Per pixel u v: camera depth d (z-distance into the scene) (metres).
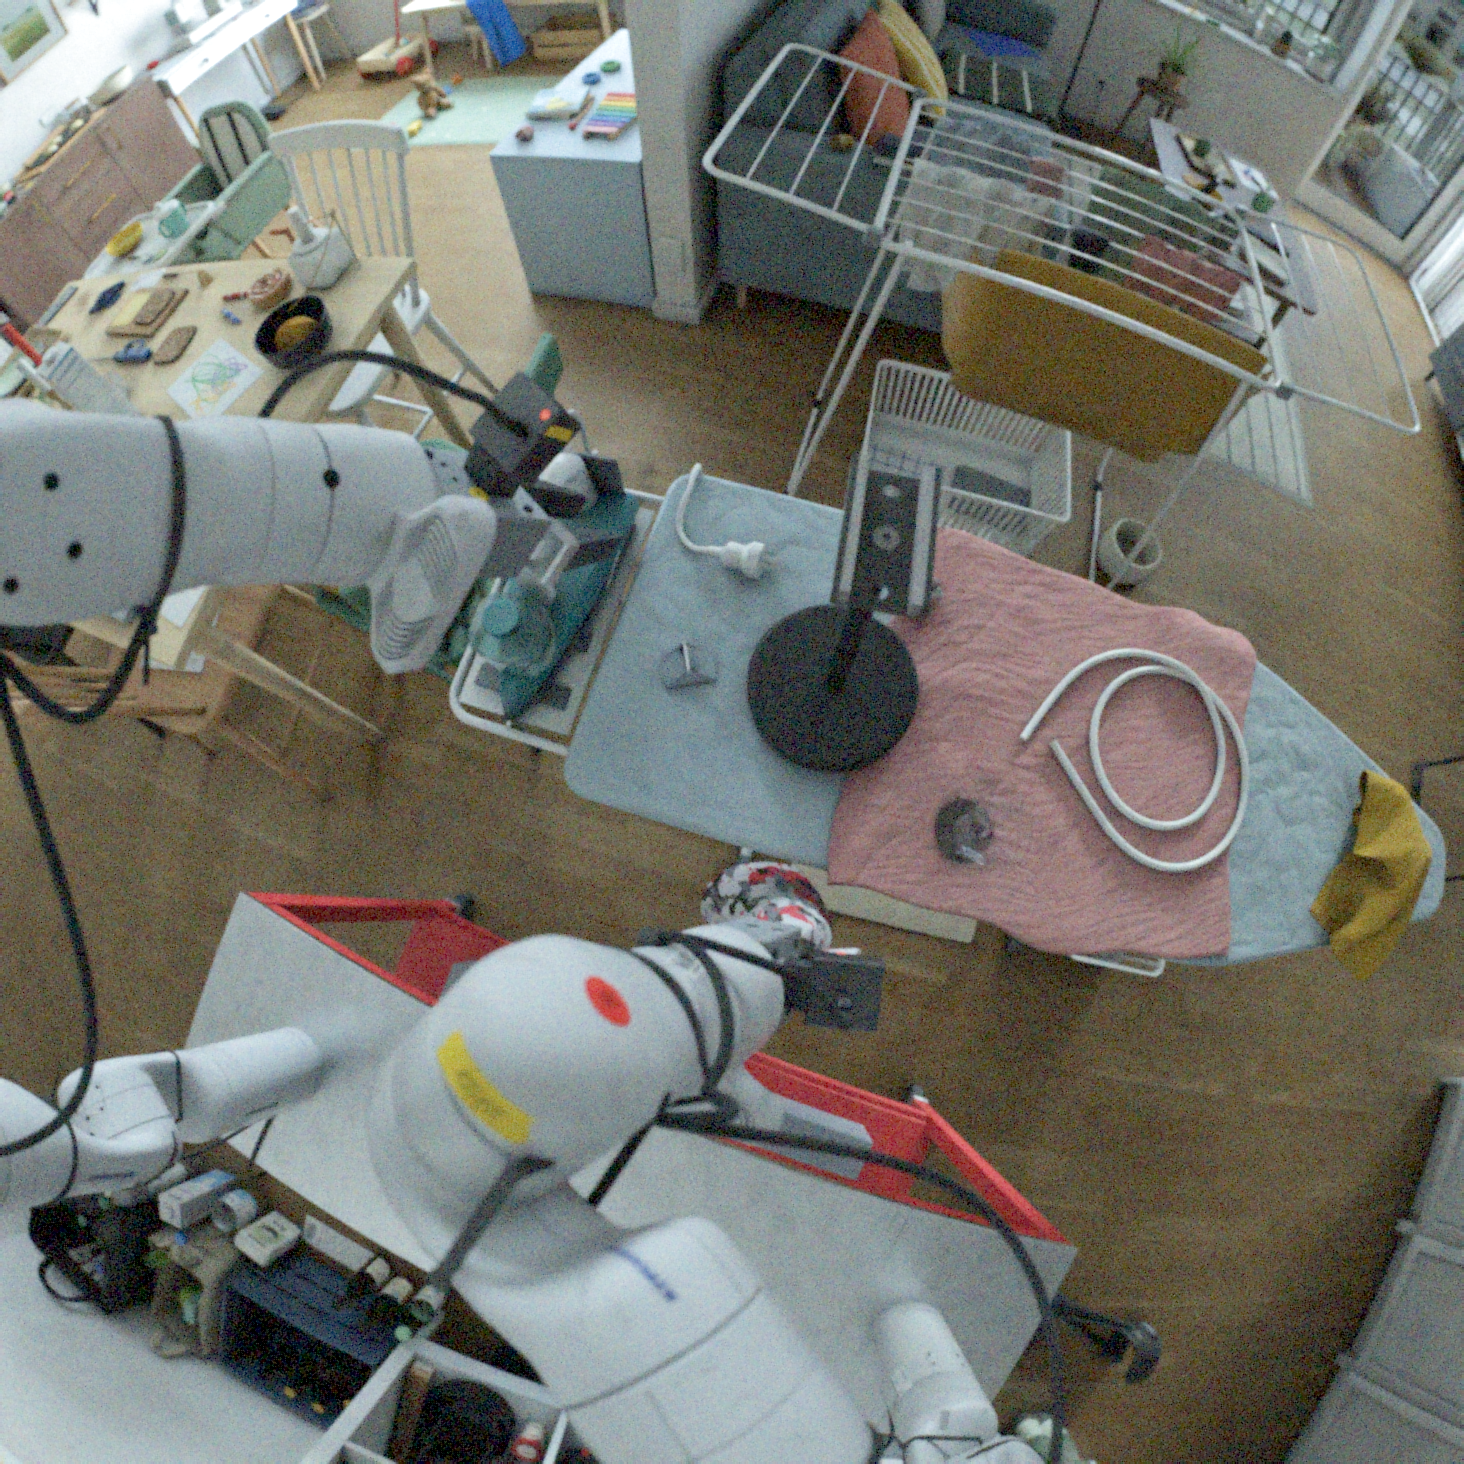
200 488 0.189
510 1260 0.159
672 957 0.282
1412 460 1.820
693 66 1.129
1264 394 1.850
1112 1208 1.275
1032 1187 1.300
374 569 0.277
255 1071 0.558
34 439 0.127
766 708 0.639
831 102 1.292
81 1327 0.777
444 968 1.232
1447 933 1.393
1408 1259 1.029
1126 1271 1.227
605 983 0.194
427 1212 0.163
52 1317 0.735
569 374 1.835
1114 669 0.675
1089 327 0.869
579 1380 0.125
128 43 1.432
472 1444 0.915
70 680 1.519
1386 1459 0.539
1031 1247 0.619
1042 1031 1.392
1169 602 1.648
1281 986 1.391
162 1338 0.928
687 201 1.455
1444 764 1.411
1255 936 0.603
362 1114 0.663
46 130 1.367
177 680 1.136
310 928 0.749
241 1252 1.131
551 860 1.500
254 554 0.223
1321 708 1.572
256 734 1.577
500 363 1.854
